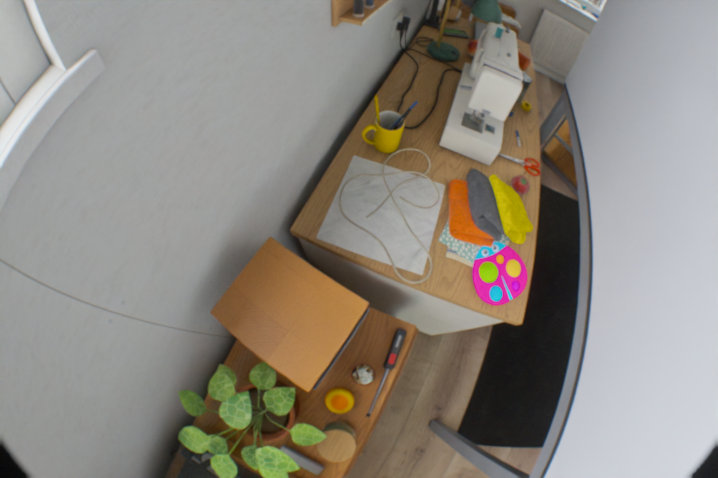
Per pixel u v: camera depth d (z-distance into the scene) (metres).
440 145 0.803
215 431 0.418
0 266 0.073
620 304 0.340
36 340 0.103
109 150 0.193
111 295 0.227
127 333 0.257
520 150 0.828
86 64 0.124
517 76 0.571
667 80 0.300
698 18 0.146
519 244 0.649
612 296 0.374
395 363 0.569
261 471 0.265
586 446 0.202
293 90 0.498
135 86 0.198
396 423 0.938
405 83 0.969
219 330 0.533
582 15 1.771
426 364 1.099
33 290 0.112
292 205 0.713
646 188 0.361
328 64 0.587
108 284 0.221
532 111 0.950
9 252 0.086
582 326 0.441
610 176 0.510
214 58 0.285
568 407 0.326
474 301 0.570
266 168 0.519
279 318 0.379
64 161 0.144
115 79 0.172
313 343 0.362
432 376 1.066
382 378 0.537
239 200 0.466
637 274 0.323
